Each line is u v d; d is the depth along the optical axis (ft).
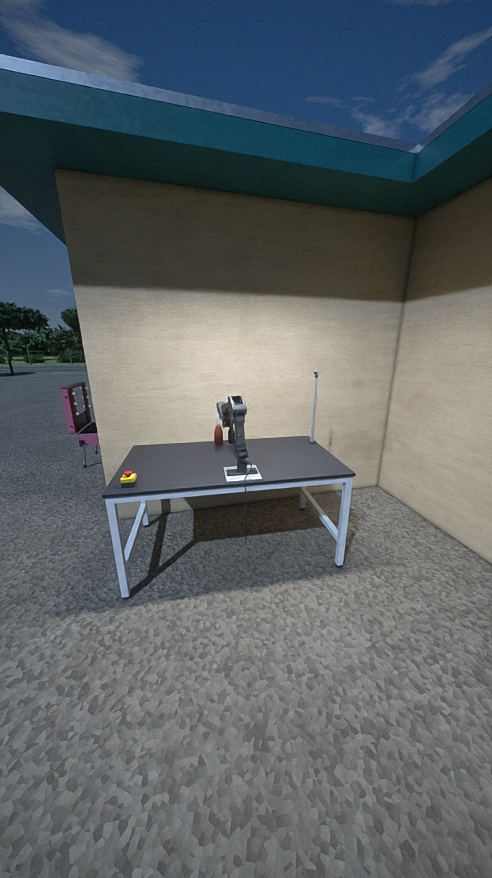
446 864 2.755
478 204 6.312
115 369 7.100
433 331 7.644
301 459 6.454
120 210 6.234
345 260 7.768
